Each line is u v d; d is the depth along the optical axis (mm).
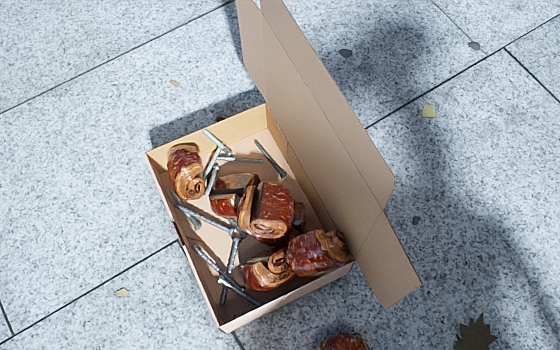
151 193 944
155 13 1121
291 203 813
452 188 945
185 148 873
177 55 1074
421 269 882
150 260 891
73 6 1130
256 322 846
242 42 863
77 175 959
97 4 1132
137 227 916
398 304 858
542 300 860
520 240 903
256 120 950
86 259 892
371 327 842
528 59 1067
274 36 675
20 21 1113
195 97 1030
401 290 628
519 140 986
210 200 867
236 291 838
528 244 900
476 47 1078
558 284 871
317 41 1088
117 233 912
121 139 991
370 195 584
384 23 1108
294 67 649
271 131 973
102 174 960
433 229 912
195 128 1001
